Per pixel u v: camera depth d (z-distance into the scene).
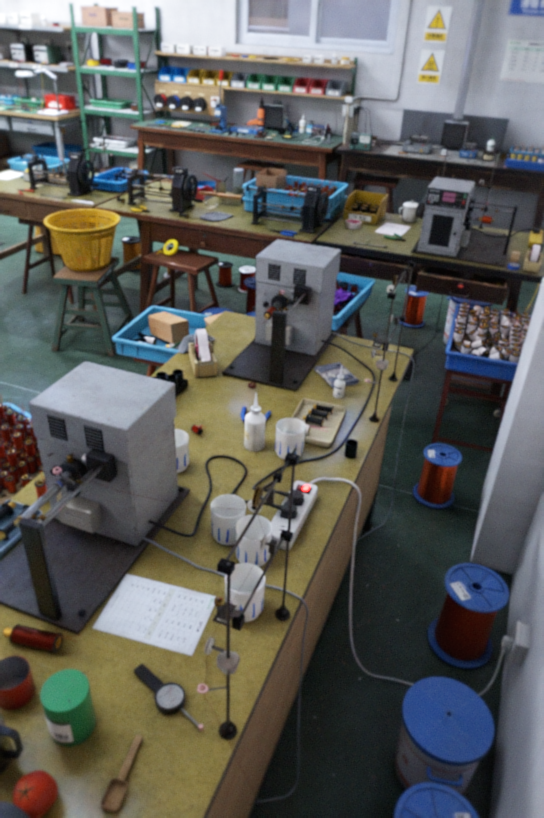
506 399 3.311
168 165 6.655
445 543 2.571
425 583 2.389
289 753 1.833
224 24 5.847
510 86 5.258
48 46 6.290
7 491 1.948
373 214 3.672
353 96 5.684
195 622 1.276
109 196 4.035
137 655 1.208
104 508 1.405
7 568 1.362
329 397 2.017
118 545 1.431
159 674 1.176
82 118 6.371
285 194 3.725
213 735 1.083
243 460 1.727
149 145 5.995
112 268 3.794
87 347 3.865
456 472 2.964
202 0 5.815
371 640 2.168
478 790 1.766
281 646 1.252
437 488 2.707
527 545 2.240
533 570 1.982
